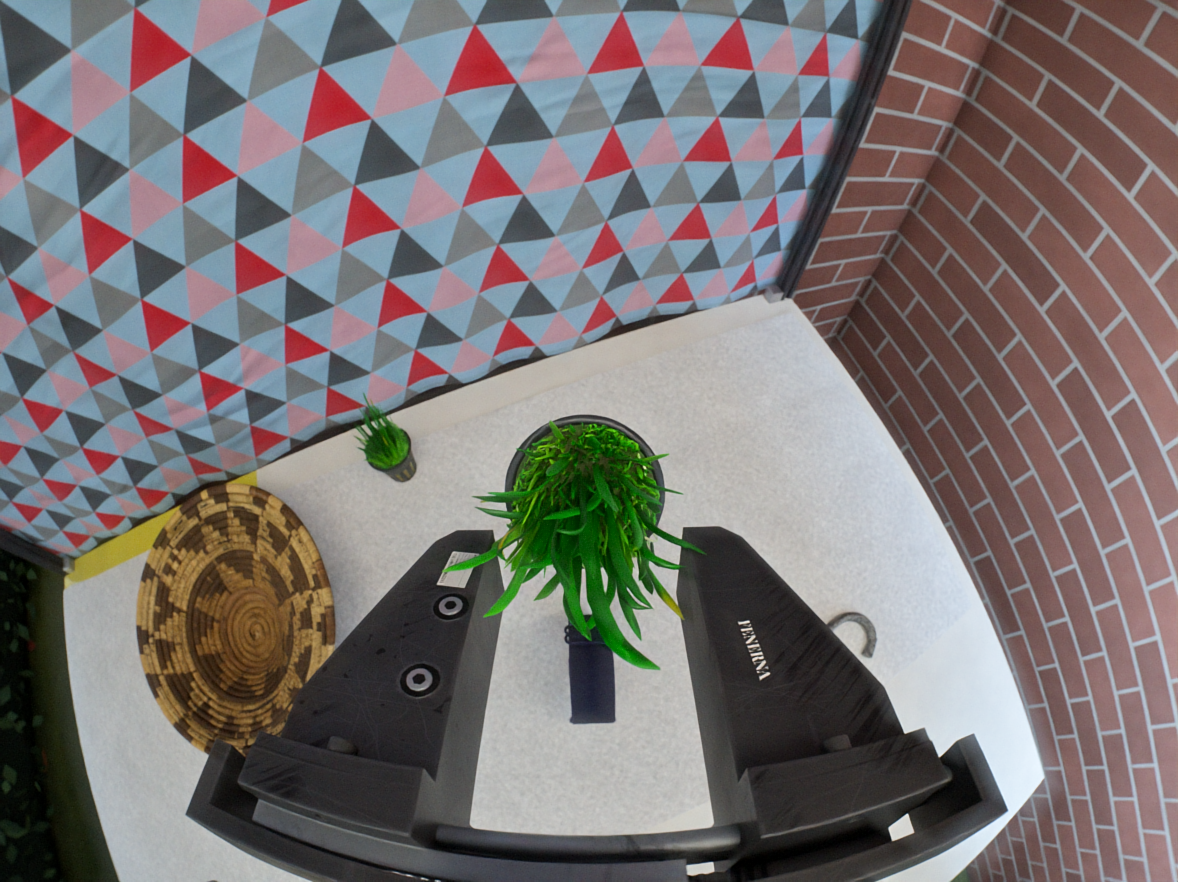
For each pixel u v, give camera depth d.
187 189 0.207
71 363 0.222
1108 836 0.318
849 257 0.805
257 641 0.377
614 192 0.405
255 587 0.393
